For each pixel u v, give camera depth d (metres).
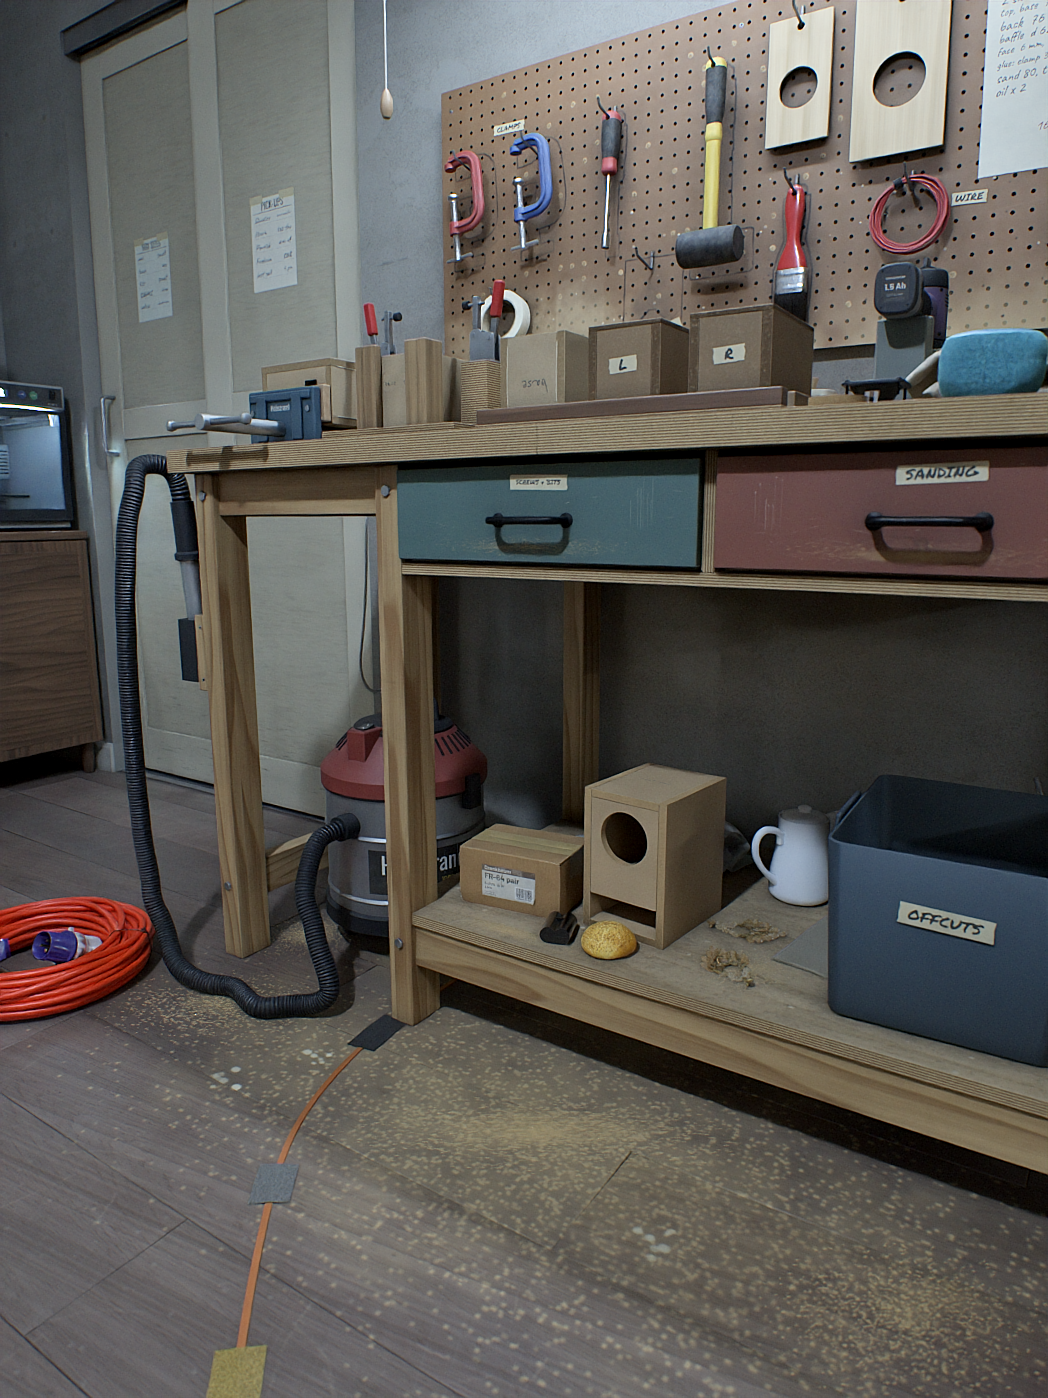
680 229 1.568
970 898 0.977
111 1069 1.297
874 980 1.053
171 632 2.676
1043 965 0.952
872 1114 1.033
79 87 2.517
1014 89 1.268
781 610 1.603
